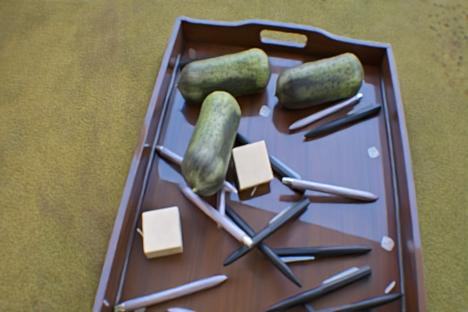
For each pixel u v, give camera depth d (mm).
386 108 520
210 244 426
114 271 382
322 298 393
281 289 399
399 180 448
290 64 570
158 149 482
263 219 441
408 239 398
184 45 590
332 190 443
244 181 446
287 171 462
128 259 414
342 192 443
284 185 464
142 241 428
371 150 489
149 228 417
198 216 444
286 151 489
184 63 558
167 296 386
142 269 411
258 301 393
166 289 400
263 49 586
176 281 404
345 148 491
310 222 439
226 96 463
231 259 380
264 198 455
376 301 369
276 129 507
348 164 479
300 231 433
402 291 389
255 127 509
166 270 411
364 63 570
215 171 394
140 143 450
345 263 412
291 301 378
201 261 416
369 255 416
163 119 514
